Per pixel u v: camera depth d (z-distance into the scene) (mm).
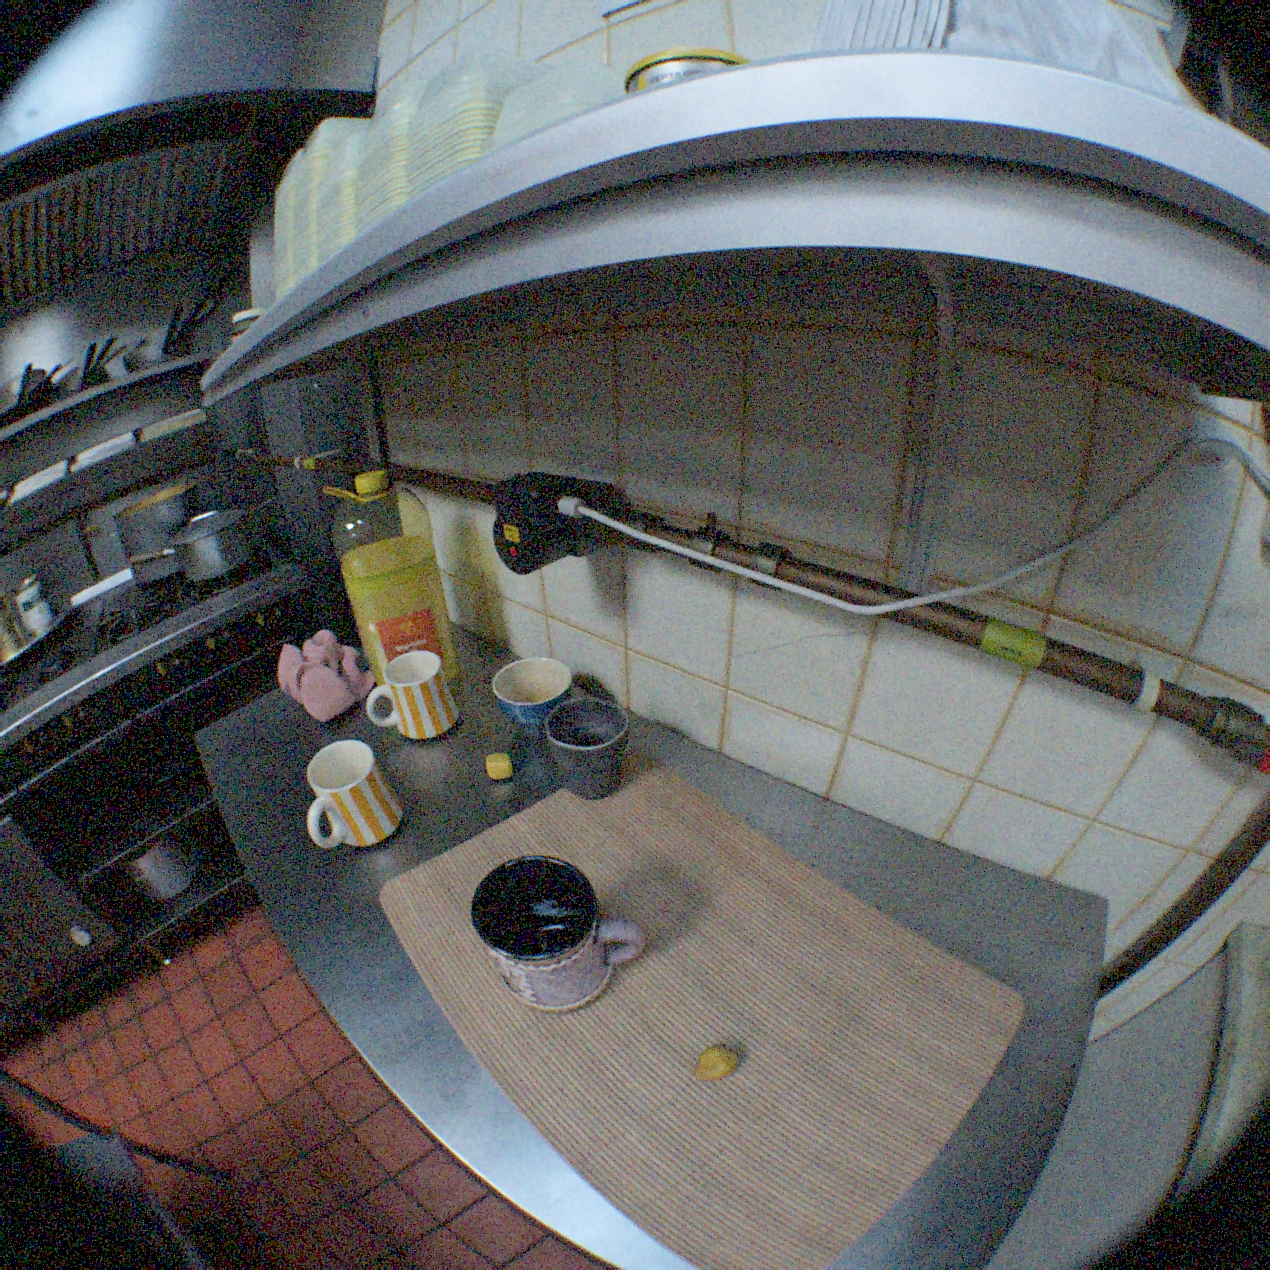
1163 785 287
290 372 824
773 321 396
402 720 638
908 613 369
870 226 96
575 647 755
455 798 565
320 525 1343
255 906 1086
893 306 314
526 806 558
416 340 686
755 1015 328
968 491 352
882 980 338
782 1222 147
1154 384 214
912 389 350
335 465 903
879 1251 96
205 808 913
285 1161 411
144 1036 532
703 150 98
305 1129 522
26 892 403
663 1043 310
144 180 597
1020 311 254
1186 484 221
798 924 407
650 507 568
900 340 336
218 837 1104
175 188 710
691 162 105
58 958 430
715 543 463
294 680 697
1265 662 191
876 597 384
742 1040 308
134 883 793
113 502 1105
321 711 658
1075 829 366
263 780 557
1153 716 288
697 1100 261
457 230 161
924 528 371
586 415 568
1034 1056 219
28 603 691
